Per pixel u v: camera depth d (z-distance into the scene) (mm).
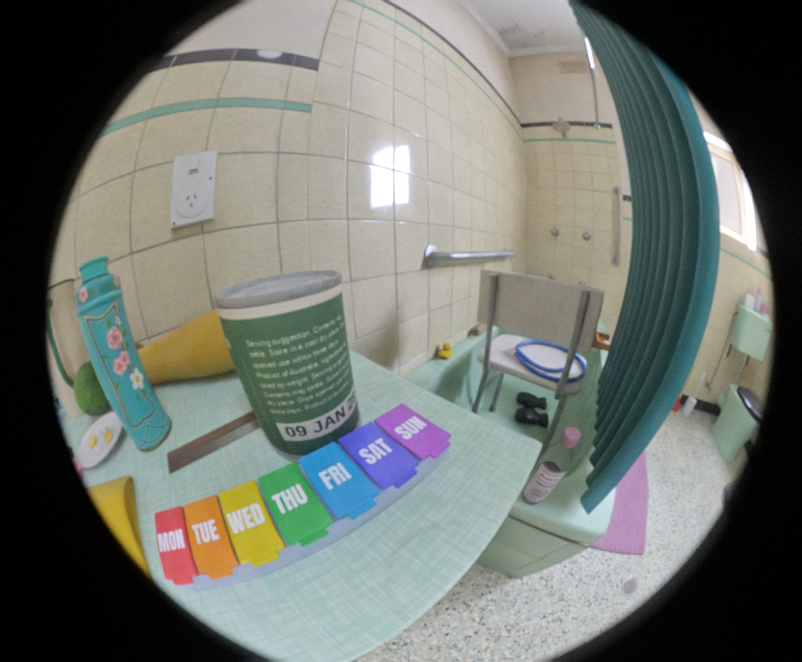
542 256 1549
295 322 90
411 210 620
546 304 510
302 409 103
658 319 208
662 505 305
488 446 131
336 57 263
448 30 421
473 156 795
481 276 628
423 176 617
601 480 220
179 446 95
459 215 809
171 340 150
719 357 490
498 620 202
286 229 381
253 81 181
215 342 167
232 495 63
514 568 342
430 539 75
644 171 217
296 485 79
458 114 653
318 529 60
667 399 138
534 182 1379
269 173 313
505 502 90
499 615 222
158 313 219
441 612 275
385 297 631
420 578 54
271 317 83
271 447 124
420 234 674
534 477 290
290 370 94
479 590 342
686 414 682
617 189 900
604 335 957
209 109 154
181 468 79
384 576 55
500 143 972
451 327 948
